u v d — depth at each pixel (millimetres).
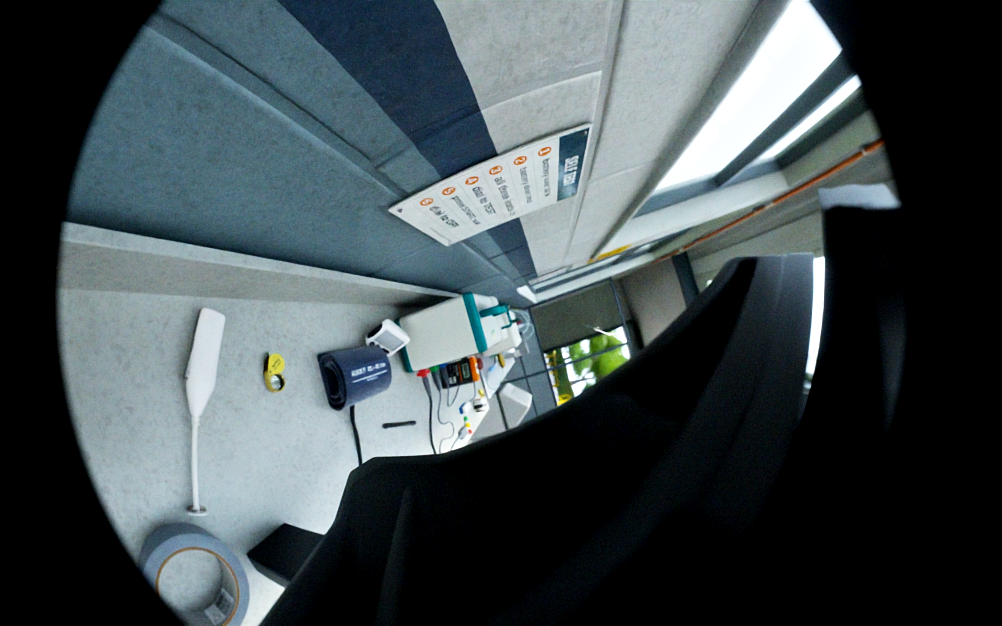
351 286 402
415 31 104
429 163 228
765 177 883
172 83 54
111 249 76
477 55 131
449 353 587
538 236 582
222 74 72
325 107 129
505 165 261
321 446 327
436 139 200
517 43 127
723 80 155
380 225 311
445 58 128
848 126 322
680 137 274
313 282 325
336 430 367
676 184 1038
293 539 184
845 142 372
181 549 79
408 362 611
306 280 309
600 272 3348
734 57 126
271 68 86
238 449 206
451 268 612
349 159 187
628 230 1101
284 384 294
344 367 373
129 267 102
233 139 111
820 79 223
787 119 413
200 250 160
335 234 288
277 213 203
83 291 70
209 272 183
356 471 72
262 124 115
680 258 3009
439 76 140
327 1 69
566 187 354
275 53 80
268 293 294
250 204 173
